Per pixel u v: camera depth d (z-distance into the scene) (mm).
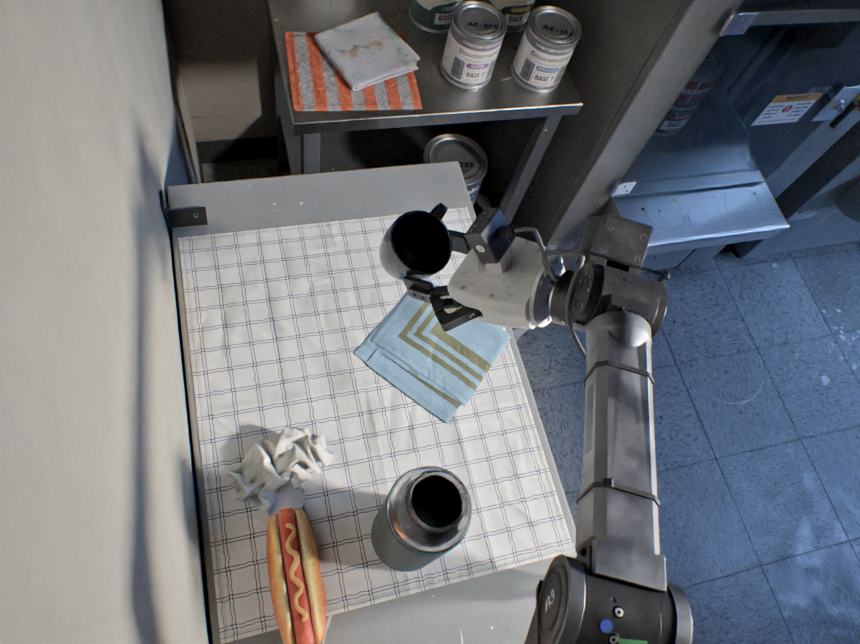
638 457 476
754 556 1811
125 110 715
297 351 886
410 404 880
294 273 936
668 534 1796
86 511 361
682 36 1159
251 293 911
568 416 1899
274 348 882
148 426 571
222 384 849
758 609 1749
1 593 244
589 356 555
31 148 363
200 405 832
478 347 930
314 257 953
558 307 666
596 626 402
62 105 445
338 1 1364
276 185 997
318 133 1273
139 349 584
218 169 2063
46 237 365
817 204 1950
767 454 1955
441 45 1360
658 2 1174
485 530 824
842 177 1826
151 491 542
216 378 851
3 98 330
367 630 754
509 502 845
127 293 569
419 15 1348
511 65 1369
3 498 258
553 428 1875
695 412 1975
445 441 866
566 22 1276
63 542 318
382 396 878
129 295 576
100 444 409
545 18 1270
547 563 821
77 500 348
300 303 917
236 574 755
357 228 987
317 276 940
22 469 281
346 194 1012
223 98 1849
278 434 833
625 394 509
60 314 368
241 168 2080
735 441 1956
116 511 423
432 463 850
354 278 949
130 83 786
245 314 896
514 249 719
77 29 532
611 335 545
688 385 2012
